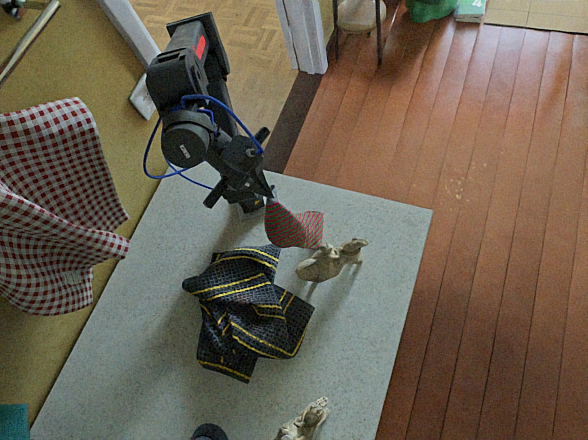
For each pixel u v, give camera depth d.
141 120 0.946
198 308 0.880
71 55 0.736
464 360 1.438
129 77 0.879
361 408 0.743
